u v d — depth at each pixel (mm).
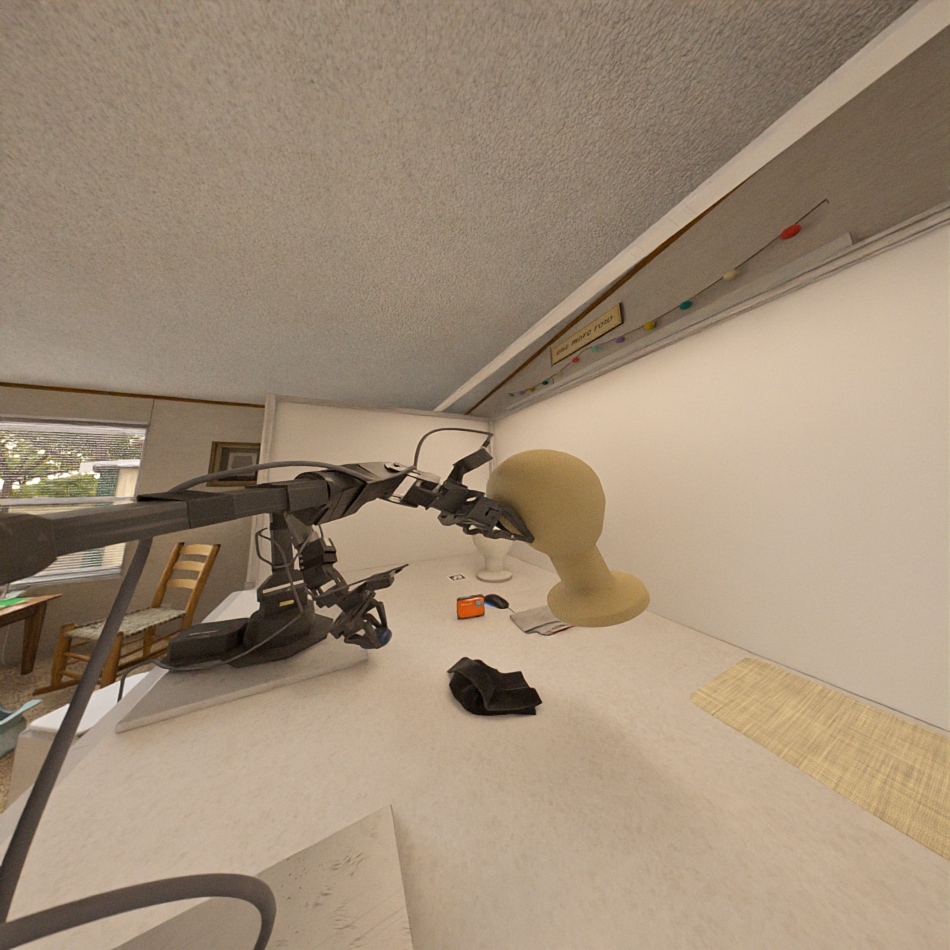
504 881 250
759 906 233
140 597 1895
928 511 411
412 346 1649
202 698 460
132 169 757
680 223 423
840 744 372
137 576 152
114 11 525
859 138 655
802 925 223
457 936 220
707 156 801
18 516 99
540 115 696
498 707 437
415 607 821
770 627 554
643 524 796
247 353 1630
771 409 568
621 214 951
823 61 636
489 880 251
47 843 284
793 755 359
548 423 1189
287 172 784
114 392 1998
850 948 211
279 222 915
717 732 395
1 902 98
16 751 818
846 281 490
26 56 569
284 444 1159
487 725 413
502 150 761
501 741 387
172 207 856
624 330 1210
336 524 1198
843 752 361
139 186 799
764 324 584
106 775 351
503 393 2172
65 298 1170
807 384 525
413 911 234
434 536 1382
